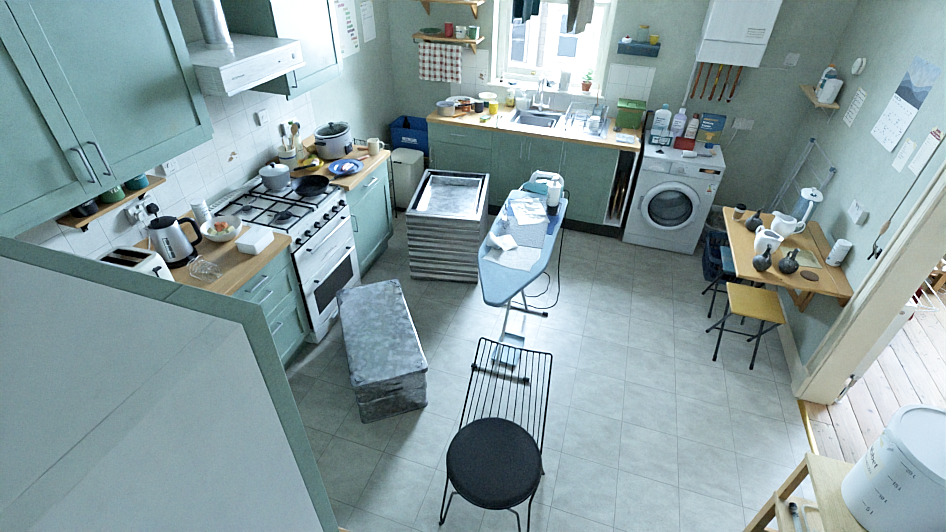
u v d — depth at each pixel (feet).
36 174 5.251
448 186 12.553
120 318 0.922
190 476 0.869
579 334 10.622
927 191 6.804
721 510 7.543
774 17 10.318
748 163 13.147
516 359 9.969
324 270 9.678
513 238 8.552
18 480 0.661
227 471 0.967
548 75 14.069
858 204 8.496
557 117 13.578
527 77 14.223
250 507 1.071
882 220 7.865
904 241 7.111
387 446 8.294
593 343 10.410
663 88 12.719
